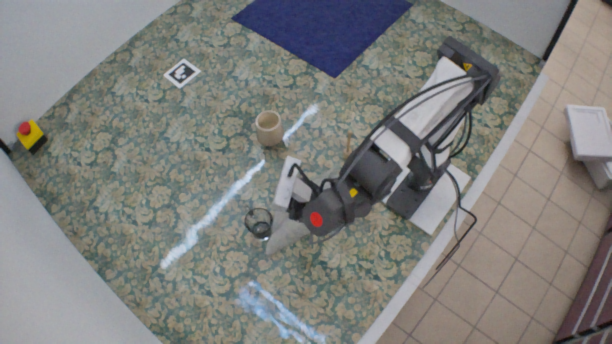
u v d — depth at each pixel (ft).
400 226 3.379
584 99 7.548
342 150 3.701
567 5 3.564
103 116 3.896
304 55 4.190
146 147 3.727
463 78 2.114
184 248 3.295
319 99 3.953
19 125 3.726
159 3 4.431
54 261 2.094
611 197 6.548
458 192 3.328
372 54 4.216
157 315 3.041
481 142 3.740
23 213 2.323
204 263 3.240
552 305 5.733
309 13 4.480
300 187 2.518
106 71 4.168
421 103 2.130
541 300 5.783
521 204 6.520
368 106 3.916
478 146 3.720
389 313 3.070
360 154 2.218
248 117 3.864
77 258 2.917
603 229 6.274
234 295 3.127
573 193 6.597
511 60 4.217
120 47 4.326
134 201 3.481
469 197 3.501
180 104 3.943
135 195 3.507
